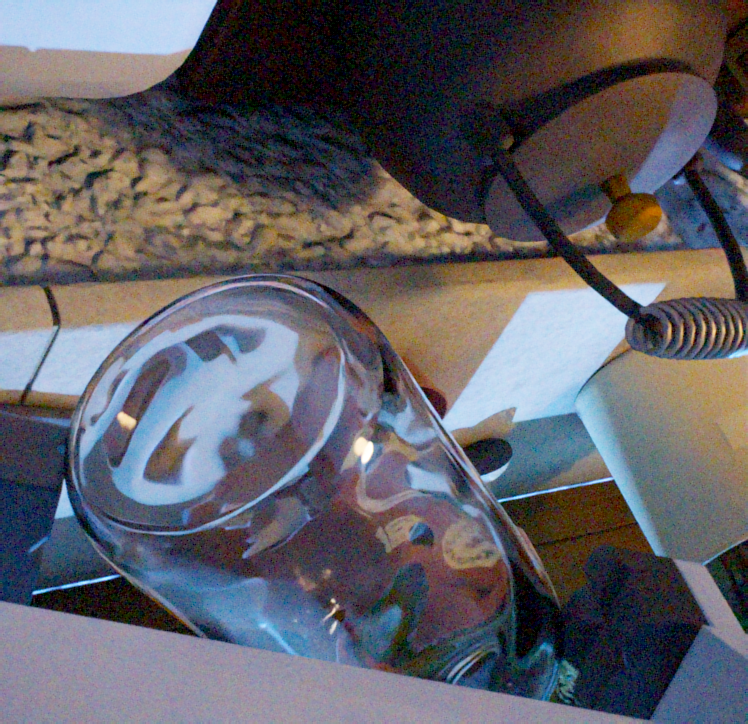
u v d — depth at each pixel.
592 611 0.176
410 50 0.490
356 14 0.517
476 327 0.612
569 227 0.541
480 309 0.597
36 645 0.107
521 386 0.701
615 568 0.171
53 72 0.439
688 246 0.728
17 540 0.146
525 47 0.472
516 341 0.645
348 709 0.112
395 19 0.493
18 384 0.491
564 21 0.470
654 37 0.485
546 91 0.482
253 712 0.108
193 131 0.599
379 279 0.557
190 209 0.569
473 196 0.526
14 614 0.110
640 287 0.650
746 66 0.714
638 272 0.646
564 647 0.179
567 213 0.527
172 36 0.446
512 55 0.474
